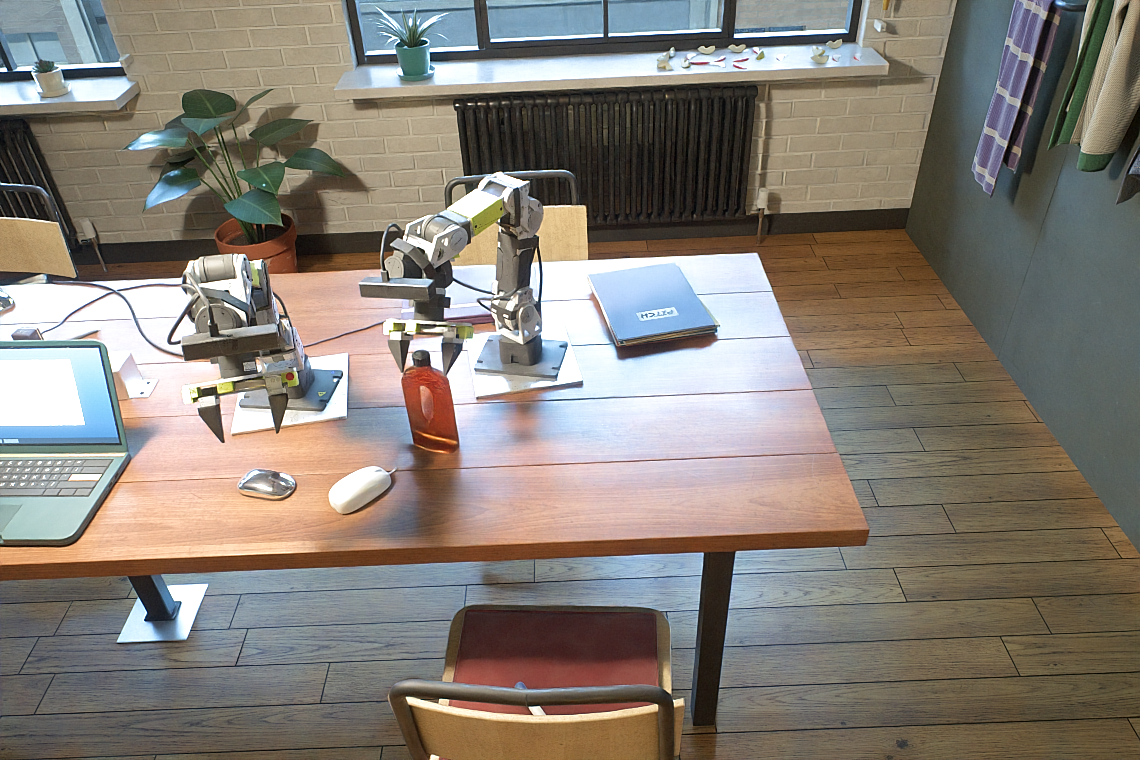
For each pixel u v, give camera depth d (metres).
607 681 1.500
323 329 1.945
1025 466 2.552
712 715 1.890
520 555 1.420
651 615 1.614
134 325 1.991
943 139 3.336
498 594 2.247
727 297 1.986
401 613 2.210
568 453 1.574
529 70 3.236
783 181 3.650
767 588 2.228
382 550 1.406
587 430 1.624
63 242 2.444
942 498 2.460
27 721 2.003
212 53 3.274
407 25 3.172
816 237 3.748
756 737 1.899
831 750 1.868
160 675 2.089
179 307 2.048
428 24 3.138
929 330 3.142
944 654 2.049
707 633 1.707
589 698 1.054
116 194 3.621
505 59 3.361
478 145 3.450
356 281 2.114
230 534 1.444
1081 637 2.072
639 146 3.533
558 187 3.488
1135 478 2.270
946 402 2.806
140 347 1.915
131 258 3.795
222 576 2.333
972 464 2.568
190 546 1.426
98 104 3.166
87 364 1.541
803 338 3.132
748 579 2.254
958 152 3.213
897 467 2.570
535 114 3.443
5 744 1.958
